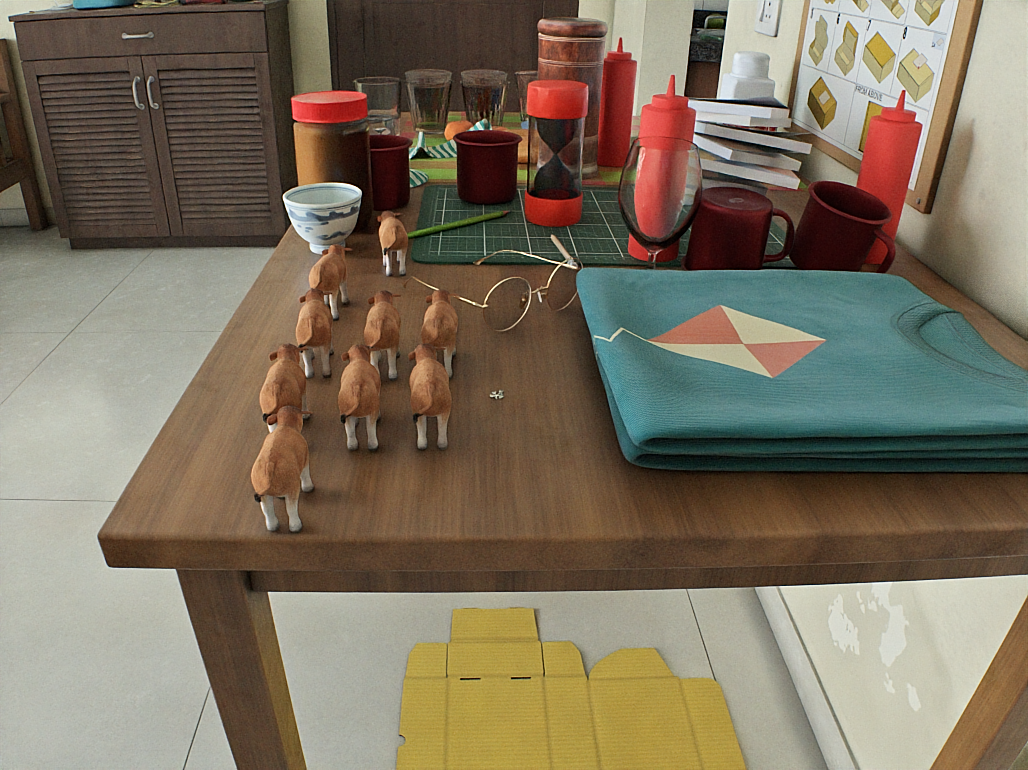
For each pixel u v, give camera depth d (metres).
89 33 2.511
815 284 0.686
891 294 0.680
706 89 2.511
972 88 0.782
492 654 1.290
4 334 2.297
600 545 0.443
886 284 0.694
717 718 1.183
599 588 0.516
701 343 0.586
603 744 1.141
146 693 1.194
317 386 0.580
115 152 2.741
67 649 1.261
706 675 1.260
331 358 0.620
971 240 0.797
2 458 1.733
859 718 1.030
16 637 1.275
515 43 2.946
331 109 0.805
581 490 0.477
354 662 1.270
